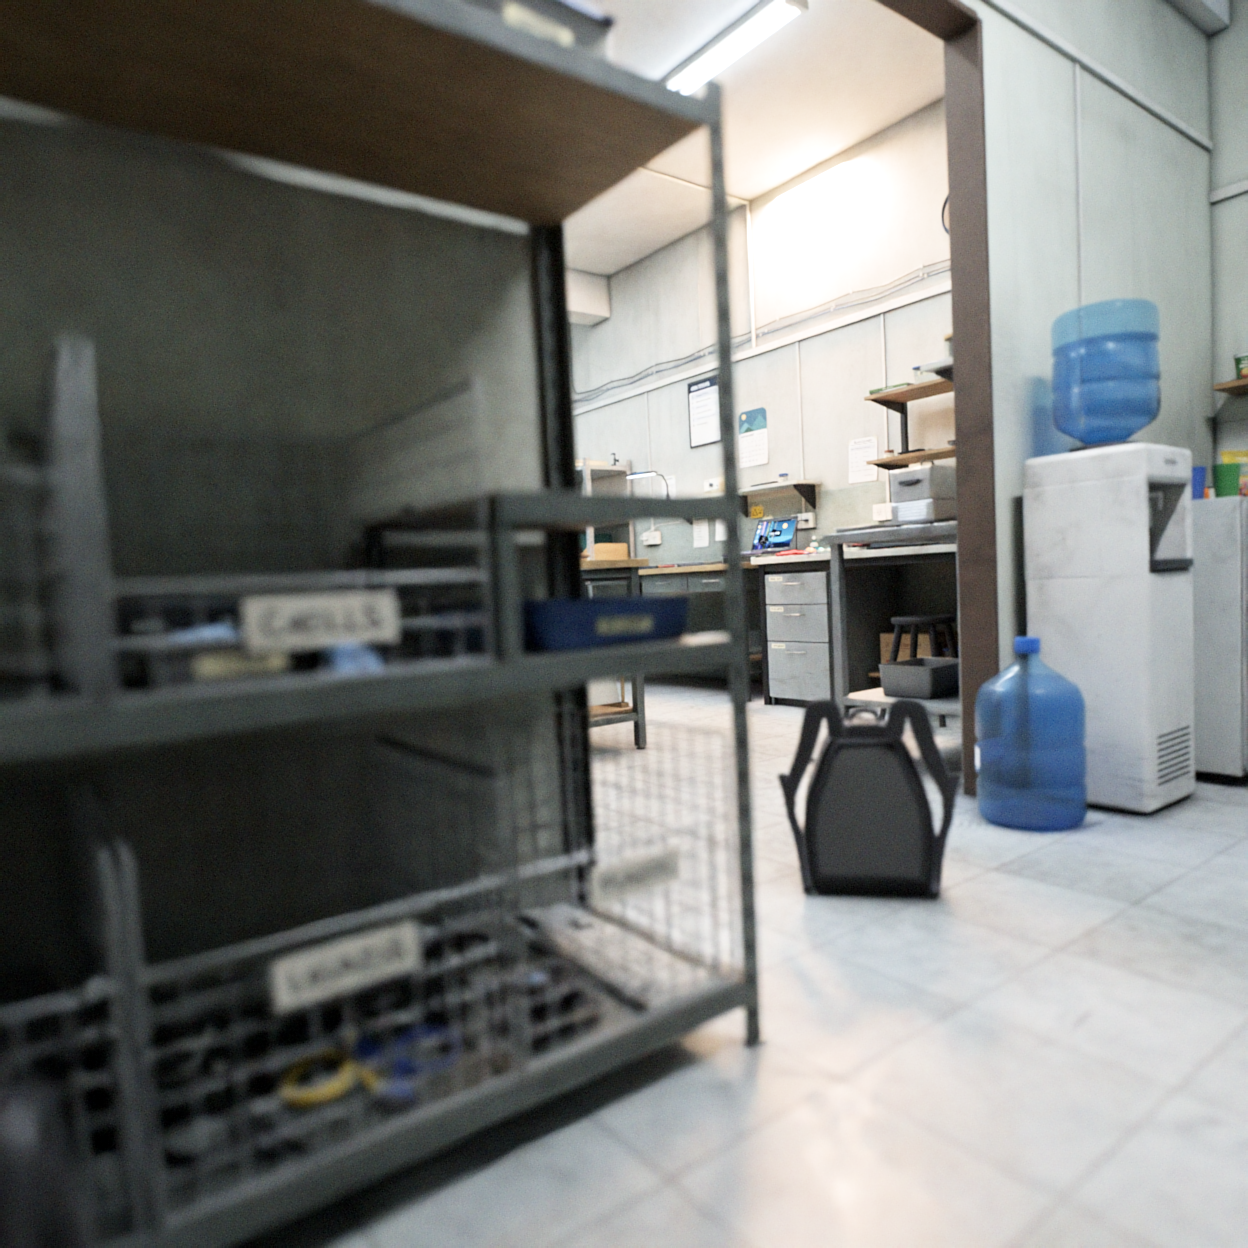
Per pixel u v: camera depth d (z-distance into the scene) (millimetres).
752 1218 918
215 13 926
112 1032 852
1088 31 2749
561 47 1029
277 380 1282
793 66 3913
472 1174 1010
